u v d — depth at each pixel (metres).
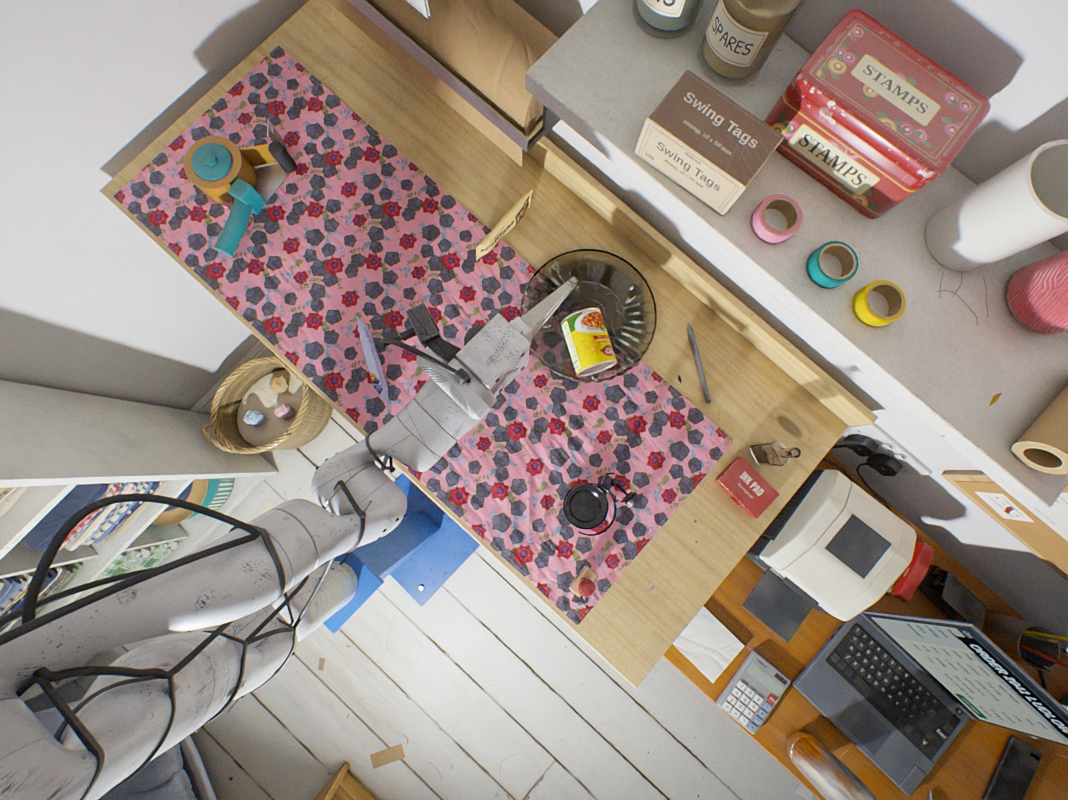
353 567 0.898
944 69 0.379
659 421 0.845
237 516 1.685
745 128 0.397
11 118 0.745
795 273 0.430
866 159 0.393
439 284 0.867
